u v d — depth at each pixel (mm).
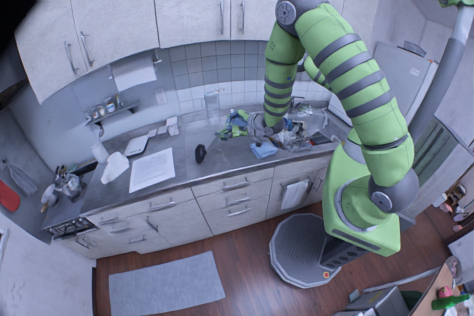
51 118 479
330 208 459
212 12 407
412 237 1446
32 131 400
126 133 921
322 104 1400
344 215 419
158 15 331
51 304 349
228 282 1187
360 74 170
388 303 682
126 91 723
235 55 846
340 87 206
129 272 1104
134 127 937
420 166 363
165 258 1255
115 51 355
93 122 676
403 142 195
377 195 272
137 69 526
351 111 221
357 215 352
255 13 458
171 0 300
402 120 183
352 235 417
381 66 1010
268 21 503
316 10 138
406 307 638
